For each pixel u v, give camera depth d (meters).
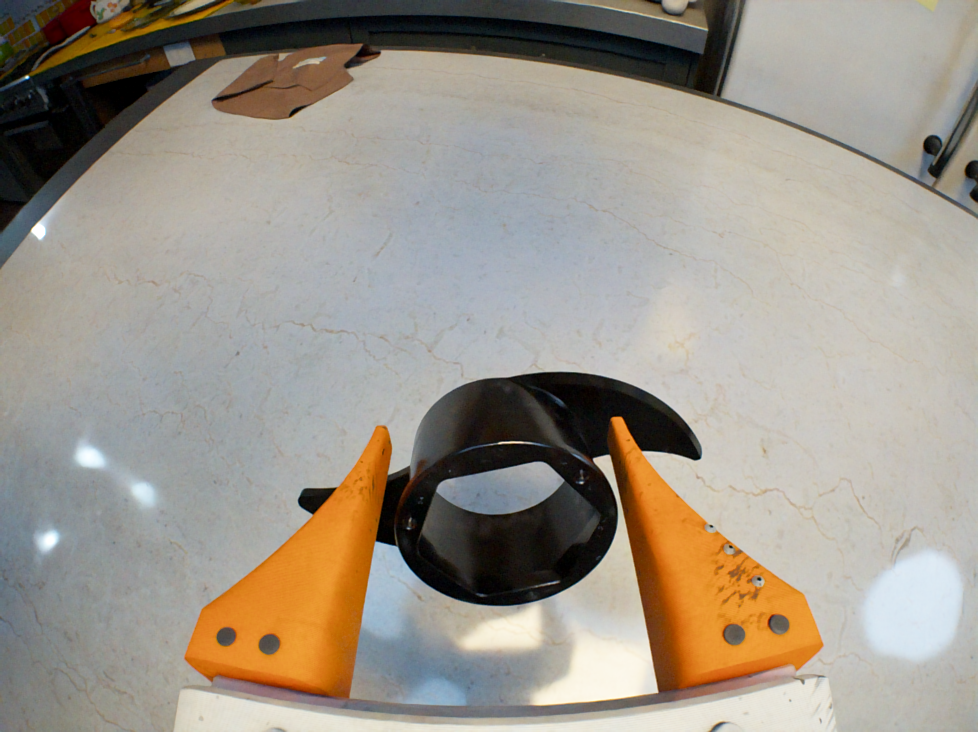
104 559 0.239
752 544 0.242
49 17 1.415
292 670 0.071
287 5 0.762
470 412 0.131
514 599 0.134
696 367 0.305
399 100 0.503
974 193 0.482
